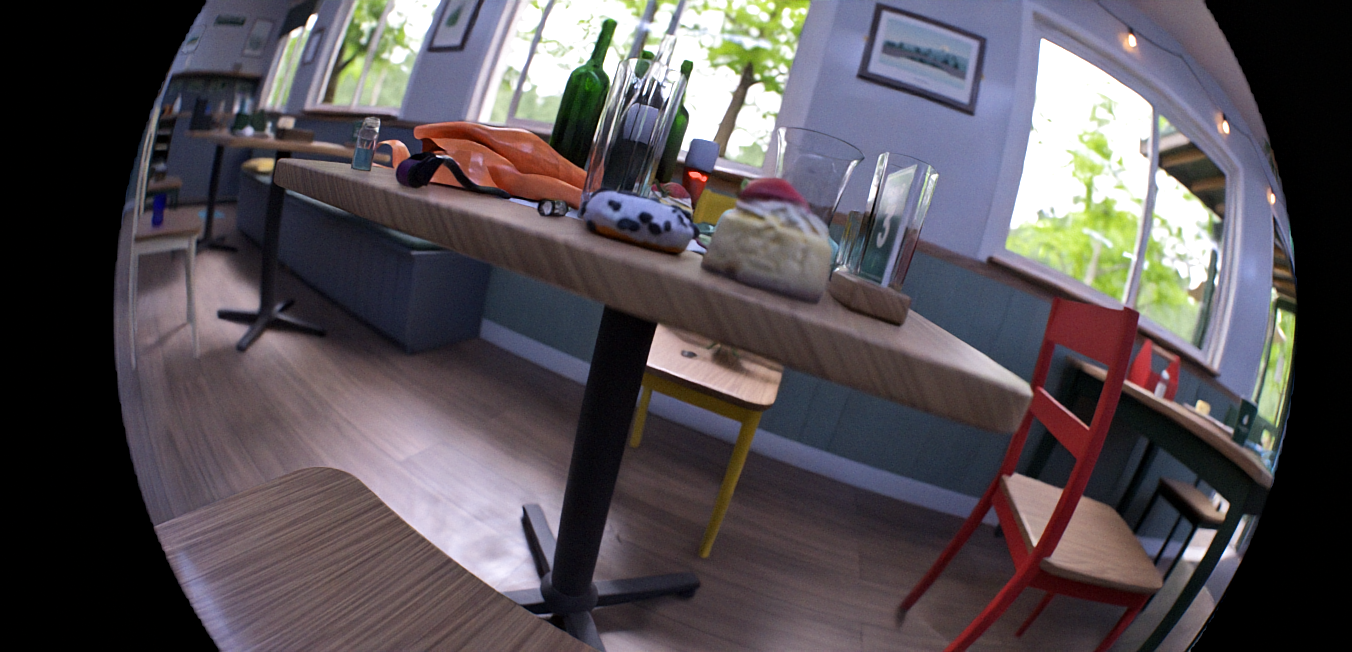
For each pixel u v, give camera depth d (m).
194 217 0.775
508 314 1.897
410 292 1.460
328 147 1.062
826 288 0.430
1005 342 1.392
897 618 0.910
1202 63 0.808
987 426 0.199
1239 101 0.657
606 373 0.590
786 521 1.272
